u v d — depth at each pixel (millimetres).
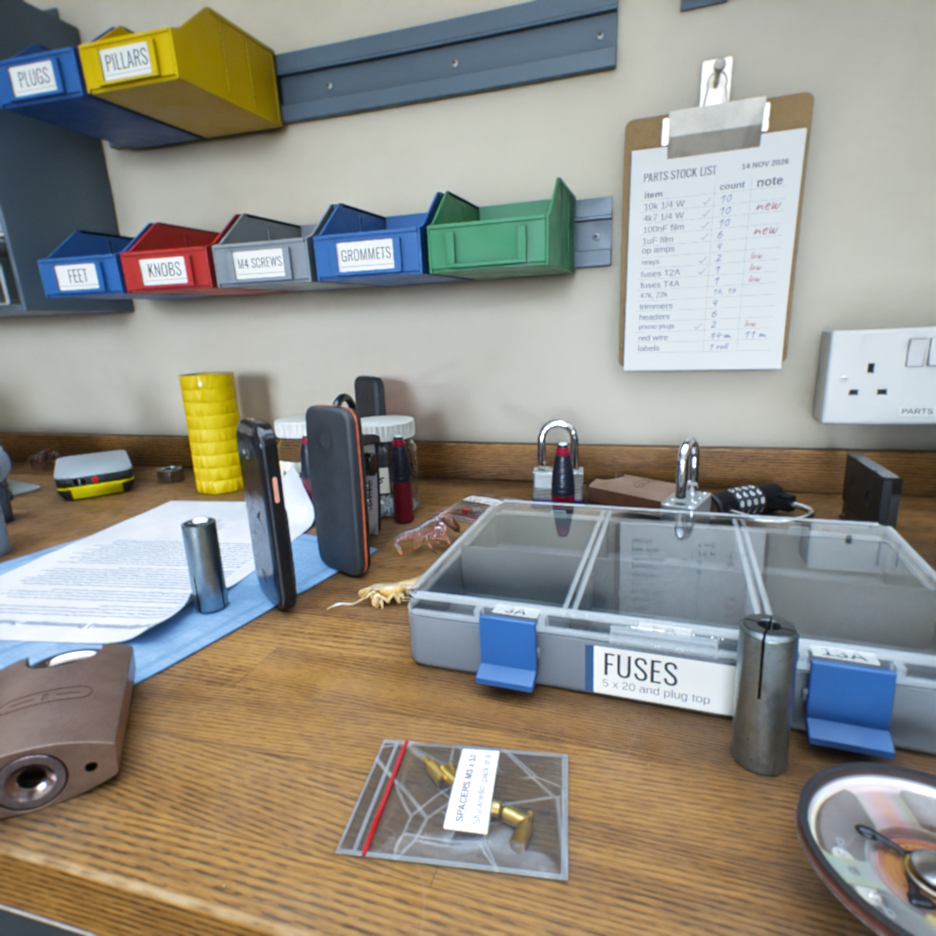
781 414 619
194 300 800
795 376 606
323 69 667
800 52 542
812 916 193
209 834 233
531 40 600
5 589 465
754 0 543
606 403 670
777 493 548
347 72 662
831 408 568
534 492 603
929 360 533
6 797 245
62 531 602
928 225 545
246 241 621
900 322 569
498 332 686
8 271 839
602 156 609
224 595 413
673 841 221
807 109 533
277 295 761
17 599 446
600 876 208
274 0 670
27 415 946
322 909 202
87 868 223
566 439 694
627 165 586
